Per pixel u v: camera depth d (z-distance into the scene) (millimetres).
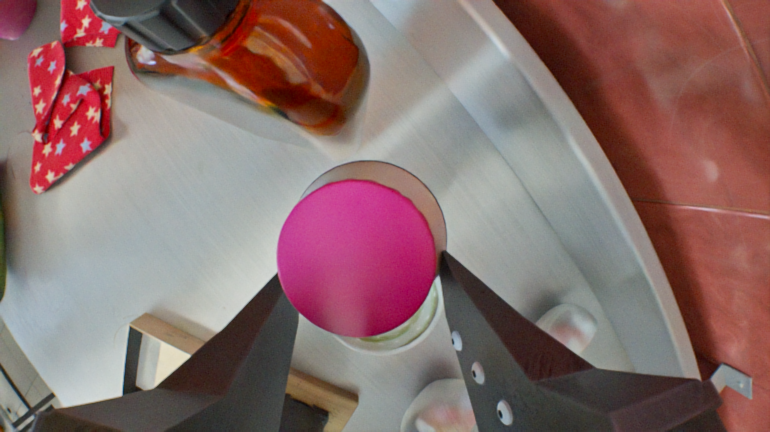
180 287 260
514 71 167
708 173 135
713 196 140
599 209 186
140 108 244
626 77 151
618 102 170
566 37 170
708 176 136
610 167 171
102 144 243
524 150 225
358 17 249
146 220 253
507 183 270
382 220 79
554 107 166
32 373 1081
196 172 253
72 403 263
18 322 250
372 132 259
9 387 1075
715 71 97
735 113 99
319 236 80
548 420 51
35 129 222
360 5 249
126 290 257
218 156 253
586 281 283
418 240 79
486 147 266
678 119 135
